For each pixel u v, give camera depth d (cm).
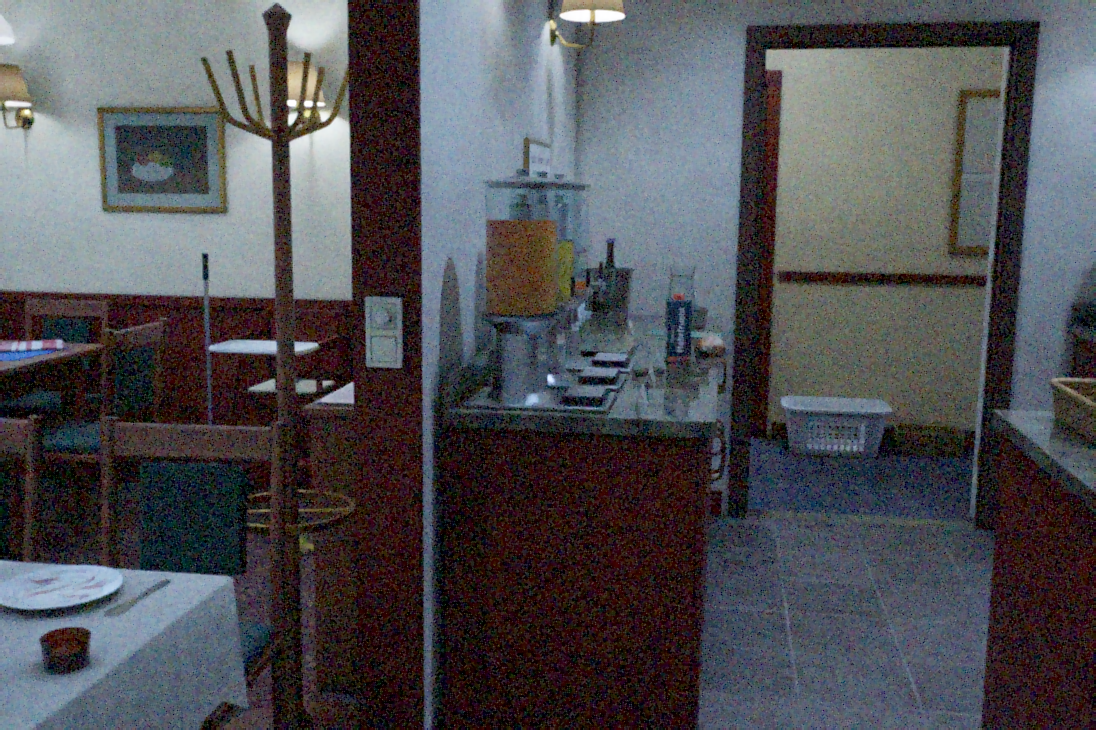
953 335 613.2
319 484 299.4
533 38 362.9
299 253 499.5
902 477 553.7
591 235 476.3
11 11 505.2
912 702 306.7
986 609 376.9
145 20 495.2
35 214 518.3
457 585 260.8
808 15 448.3
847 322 621.7
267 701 302.8
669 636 254.0
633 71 463.1
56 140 511.0
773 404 635.4
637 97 464.4
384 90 227.3
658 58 460.6
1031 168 443.0
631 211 471.9
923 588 396.3
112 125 504.2
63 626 163.0
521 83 345.1
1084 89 435.5
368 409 238.3
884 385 623.5
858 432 590.2
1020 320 452.3
